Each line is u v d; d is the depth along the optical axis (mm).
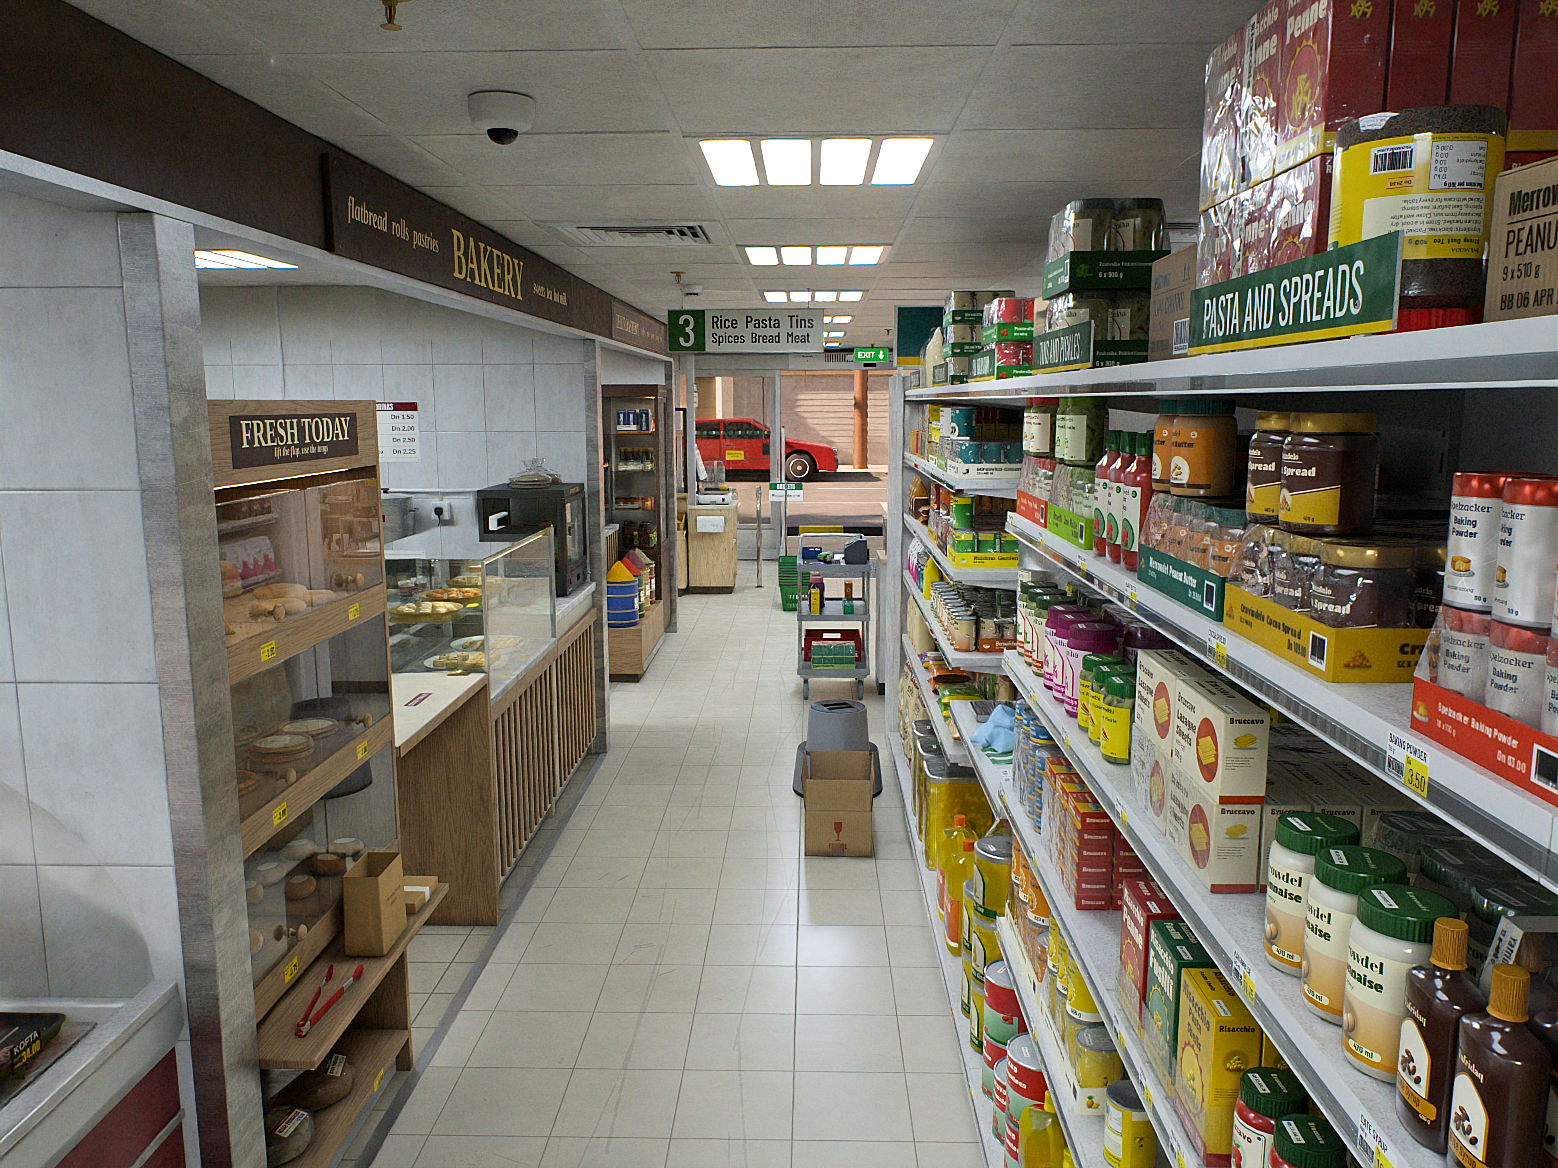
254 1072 2221
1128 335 2293
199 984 2087
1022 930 2641
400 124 2428
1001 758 3142
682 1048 3292
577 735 5493
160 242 1897
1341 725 995
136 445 1944
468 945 3921
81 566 1979
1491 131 993
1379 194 1019
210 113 2078
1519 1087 804
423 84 2130
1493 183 1004
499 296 3935
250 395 5823
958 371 4204
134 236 1885
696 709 6922
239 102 2183
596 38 1859
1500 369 766
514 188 3157
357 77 2080
